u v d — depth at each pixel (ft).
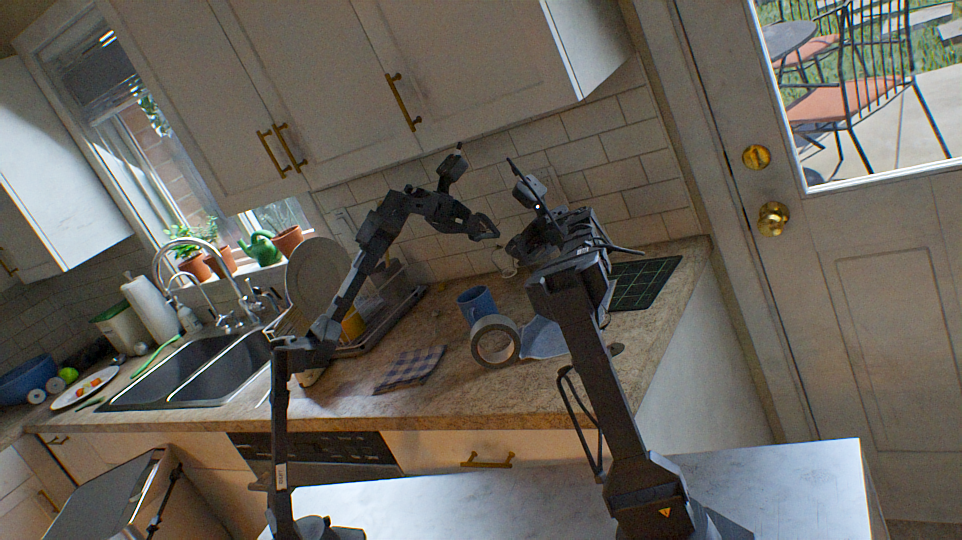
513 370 4.791
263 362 8.364
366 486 4.744
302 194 7.313
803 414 5.786
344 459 5.577
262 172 5.903
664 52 4.819
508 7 4.120
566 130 5.515
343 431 5.385
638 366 4.186
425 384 5.166
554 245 3.973
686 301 4.834
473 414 4.506
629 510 2.894
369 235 3.988
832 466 3.228
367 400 5.341
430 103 4.731
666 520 2.887
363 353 6.164
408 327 6.315
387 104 4.875
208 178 6.248
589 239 3.171
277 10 4.947
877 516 3.379
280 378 3.816
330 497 4.813
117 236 9.088
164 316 9.416
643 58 4.962
